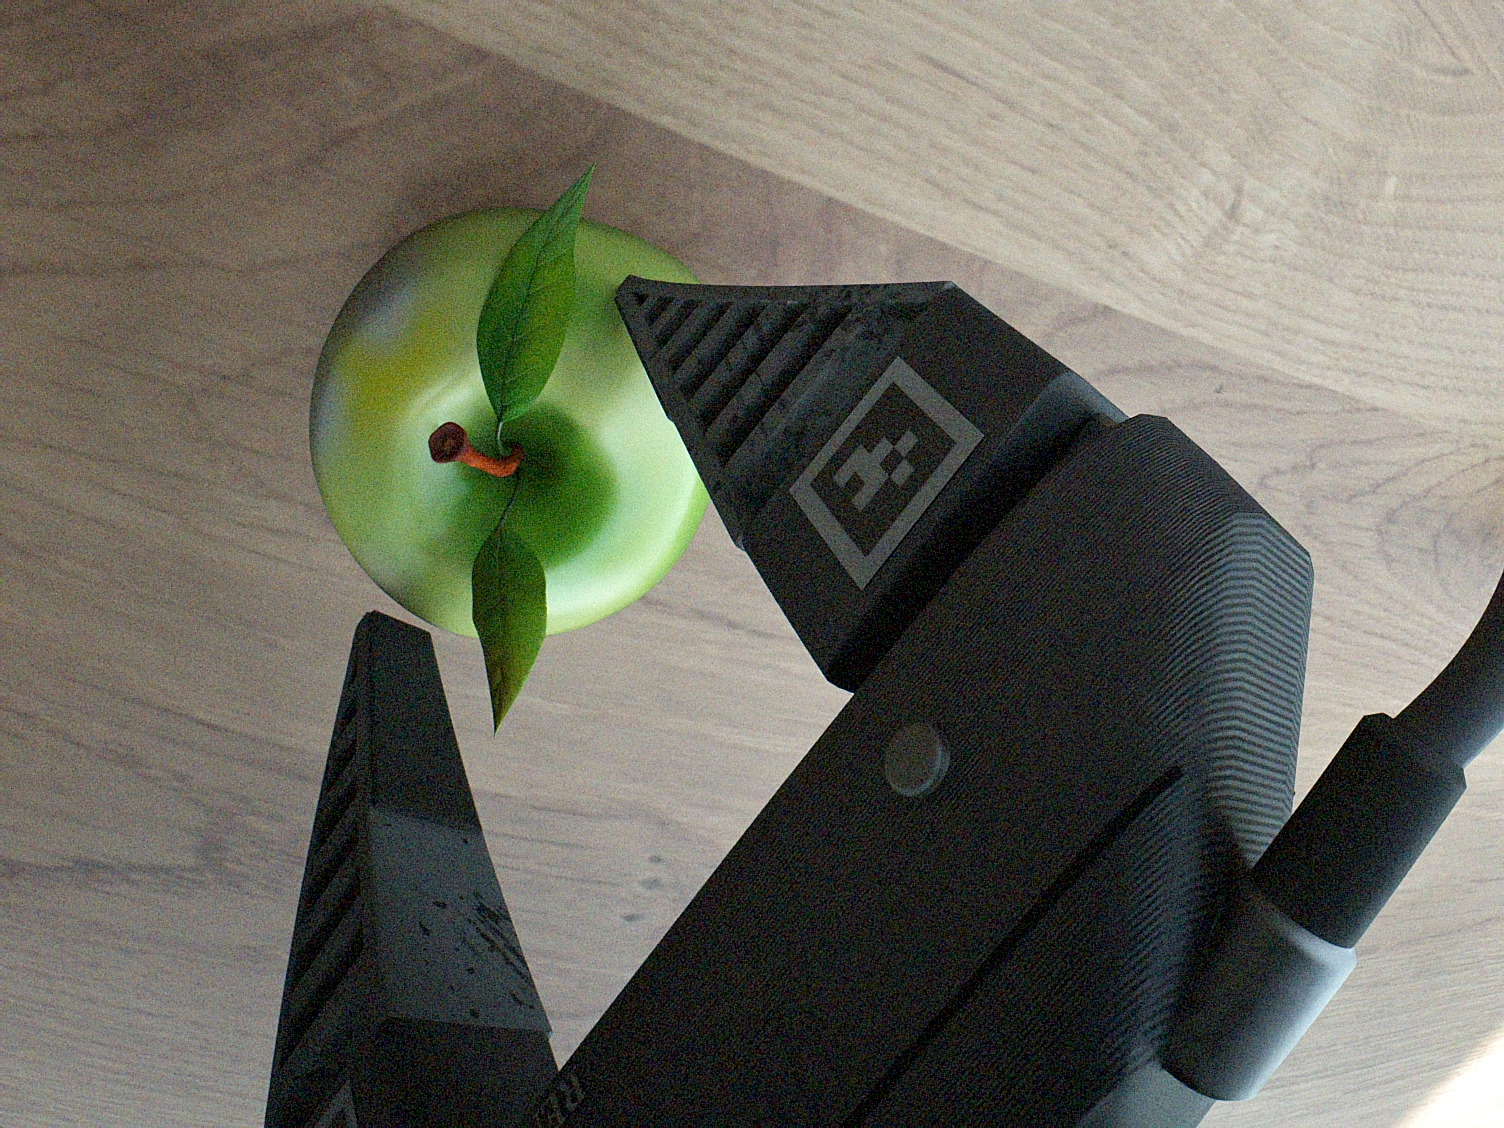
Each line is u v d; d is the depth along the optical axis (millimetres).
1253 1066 54
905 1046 52
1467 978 429
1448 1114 448
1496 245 358
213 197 149
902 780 64
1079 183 263
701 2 204
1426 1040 420
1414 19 322
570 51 189
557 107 189
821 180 225
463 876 97
